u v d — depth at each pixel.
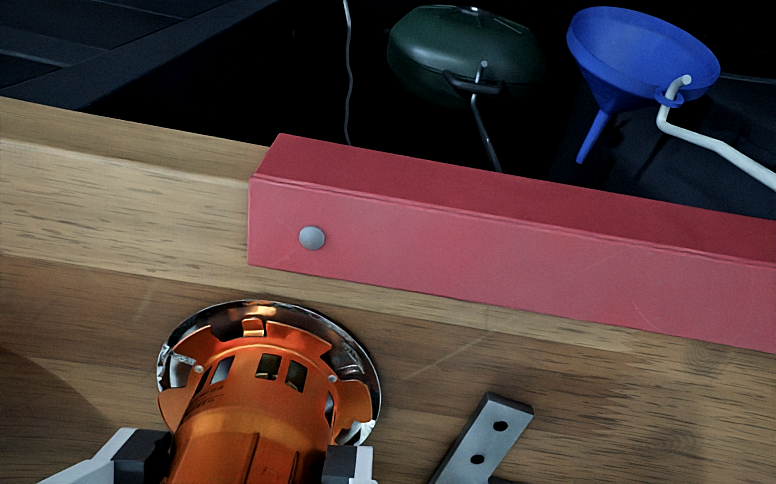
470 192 0.156
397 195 0.145
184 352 0.167
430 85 0.694
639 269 0.151
